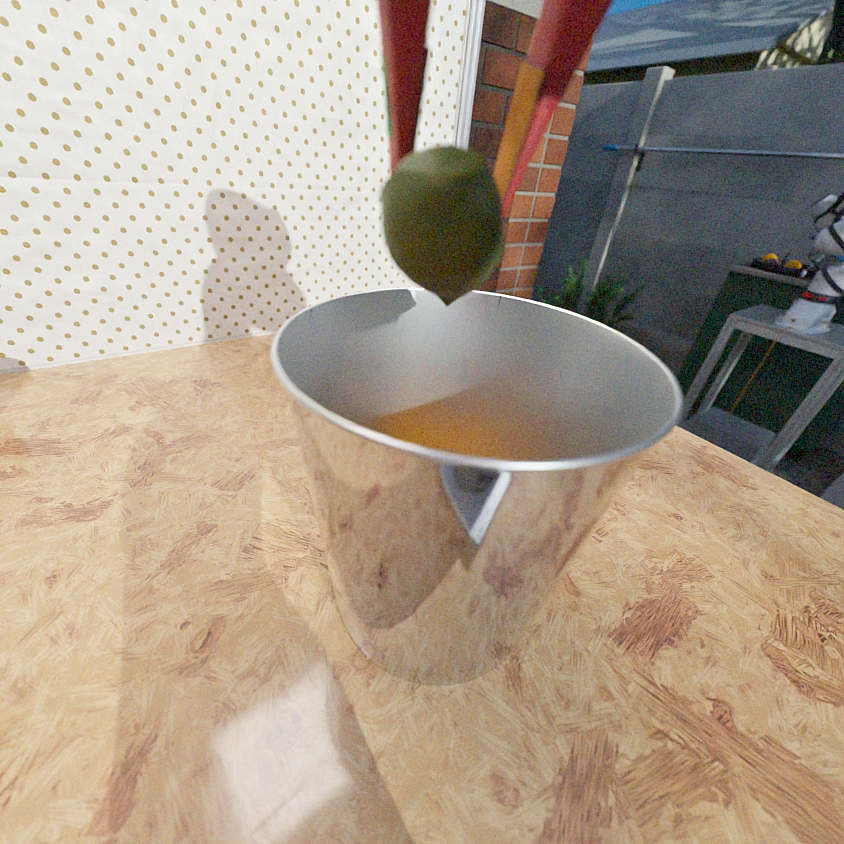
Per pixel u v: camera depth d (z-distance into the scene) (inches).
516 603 10.39
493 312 15.32
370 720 12.78
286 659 14.11
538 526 7.97
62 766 11.29
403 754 12.12
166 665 13.64
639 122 109.97
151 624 14.74
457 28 34.09
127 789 11.00
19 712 12.24
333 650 14.49
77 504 19.15
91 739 11.84
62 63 22.96
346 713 12.89
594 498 8.02
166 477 21.13
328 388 13.89
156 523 18.58
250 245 33.37
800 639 16.28
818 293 64.01
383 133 34.94
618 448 11.79
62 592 15.49
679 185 107.21
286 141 31.12
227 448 23.51
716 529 21.13
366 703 13.17
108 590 15.70
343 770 11.70
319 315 12.55
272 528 18.87
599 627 16.03
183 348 34.14
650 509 22.02
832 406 79.79
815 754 12.97
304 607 15.75
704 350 96.45
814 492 80.08
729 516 22.05
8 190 24.21
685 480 24.42
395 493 7.67
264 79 28.47
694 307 111.56
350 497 8.63
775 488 24.46
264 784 11.31
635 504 22.26
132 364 31.09
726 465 26.08
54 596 15.33
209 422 25.53
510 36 42.21
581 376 13.89
